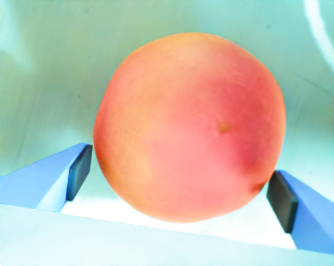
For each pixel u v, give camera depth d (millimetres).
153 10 189
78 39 188
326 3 193
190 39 154
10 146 190
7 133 190
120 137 152
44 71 188
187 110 143
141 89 148
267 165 151
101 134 160
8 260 61
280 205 154
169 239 72
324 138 198
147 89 147
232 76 145
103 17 188
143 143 147
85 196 194
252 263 67
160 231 75
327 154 199
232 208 158
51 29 187
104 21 188
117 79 158
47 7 186
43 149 191
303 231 135
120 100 153
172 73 146
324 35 194
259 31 193
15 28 186
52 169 144
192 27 191
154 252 68
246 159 145
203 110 142
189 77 144
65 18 187
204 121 142
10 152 190
